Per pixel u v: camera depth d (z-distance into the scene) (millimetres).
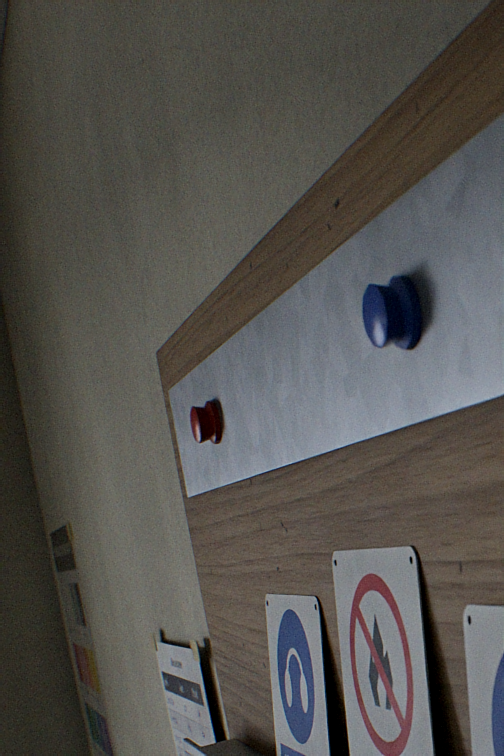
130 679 1367
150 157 762
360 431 445
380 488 444
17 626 2062
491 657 375
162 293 803
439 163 346
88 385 1223
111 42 813
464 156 326
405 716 446
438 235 351
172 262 758
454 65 325
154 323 847
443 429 381
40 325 1547
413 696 437
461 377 356
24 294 1672
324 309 456
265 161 543
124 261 911
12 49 1336
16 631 2062
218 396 638
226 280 586
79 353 1242
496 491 355
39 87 1180
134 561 1155
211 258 665
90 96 923
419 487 409
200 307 646
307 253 468
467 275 339
